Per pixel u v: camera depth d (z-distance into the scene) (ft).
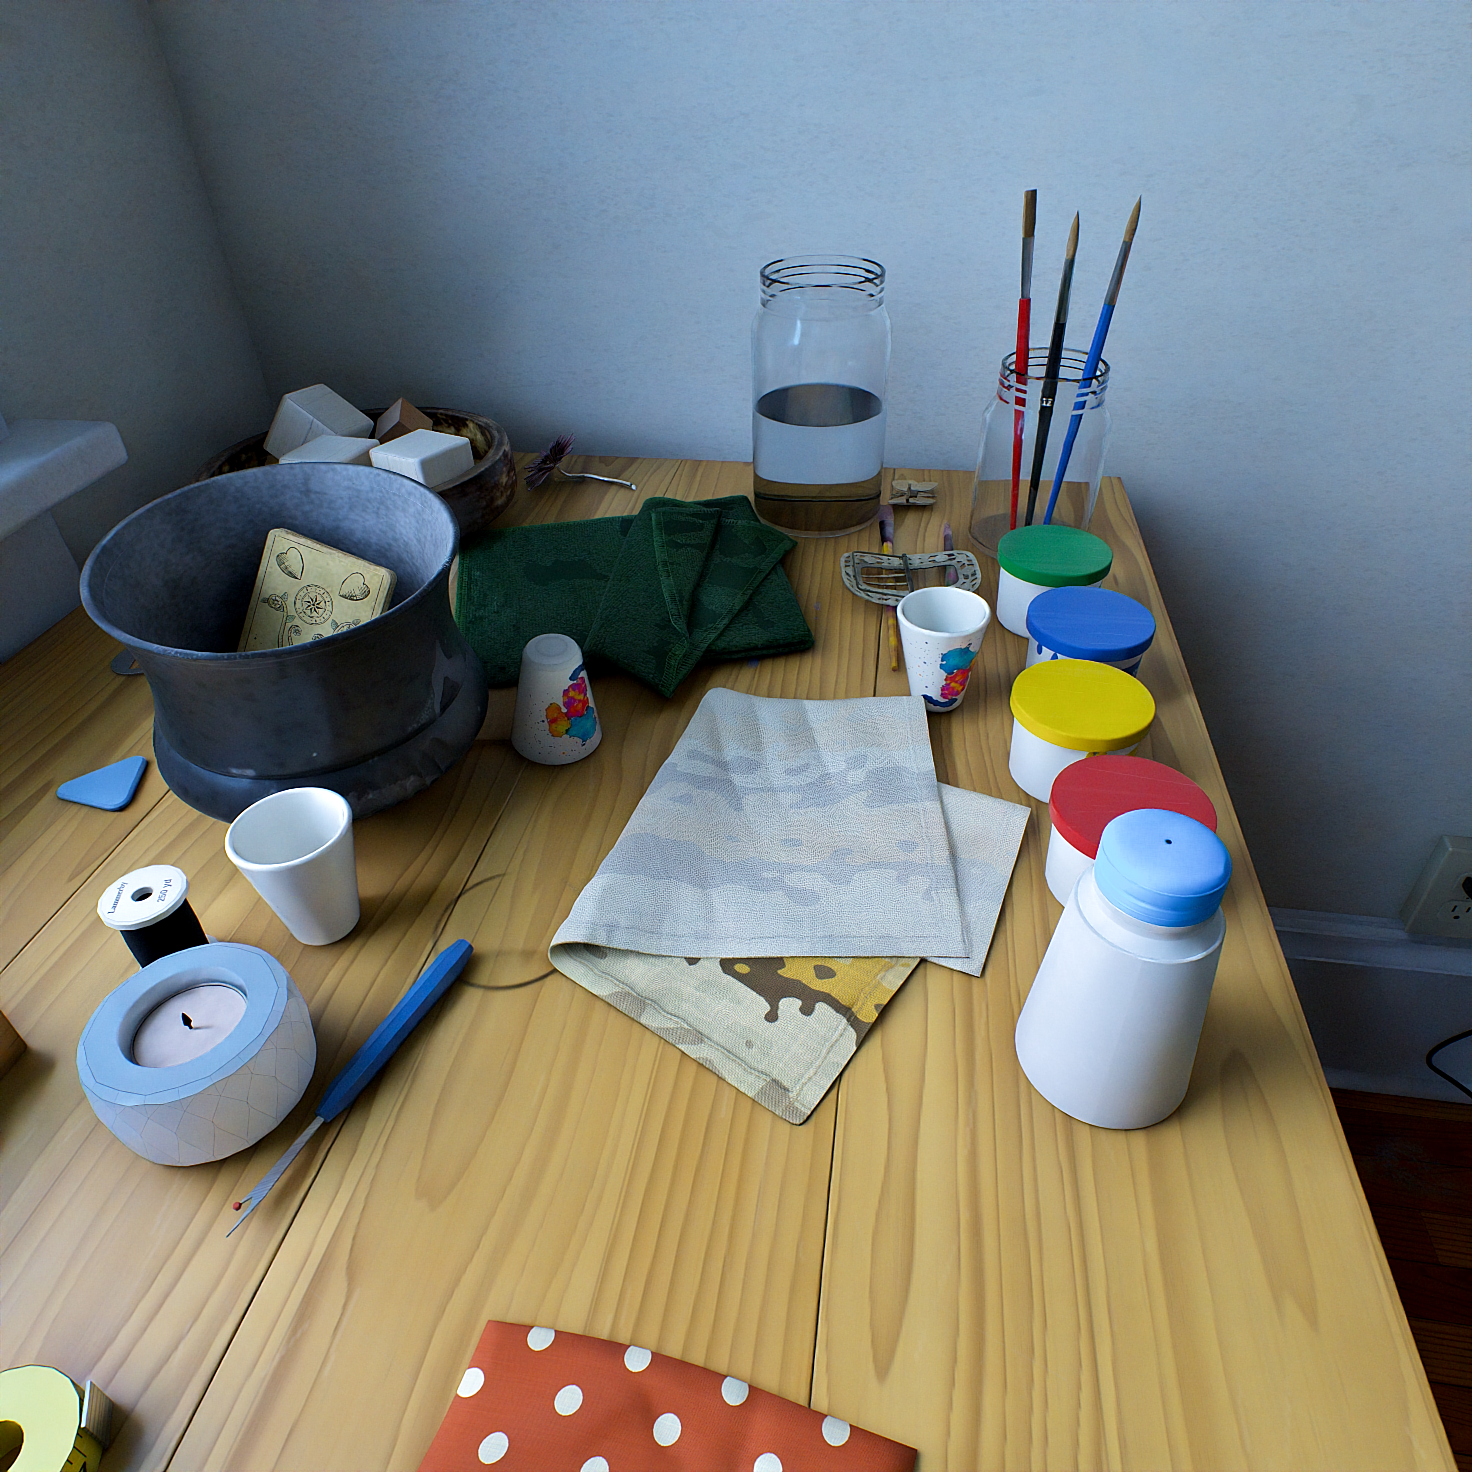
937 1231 1.069
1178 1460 0.902
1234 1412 0.931
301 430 2.406
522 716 1.669
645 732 1.773
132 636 1.252
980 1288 1.022
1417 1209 3.495
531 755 1.695
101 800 1.642
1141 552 2.255
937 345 2.553
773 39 2.218
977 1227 1.071
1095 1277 1.028
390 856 1.541
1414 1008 3.610
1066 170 2.279
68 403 2.233
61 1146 1.171
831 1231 1.072
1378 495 2.604
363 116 2.443
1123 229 2.332
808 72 2.244
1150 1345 0.977
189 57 2.425
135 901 1.296
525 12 2.261
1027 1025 1.201
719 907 1.424
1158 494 2.693
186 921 1.317
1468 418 2.459
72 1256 1.070
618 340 2.674
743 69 2.260
